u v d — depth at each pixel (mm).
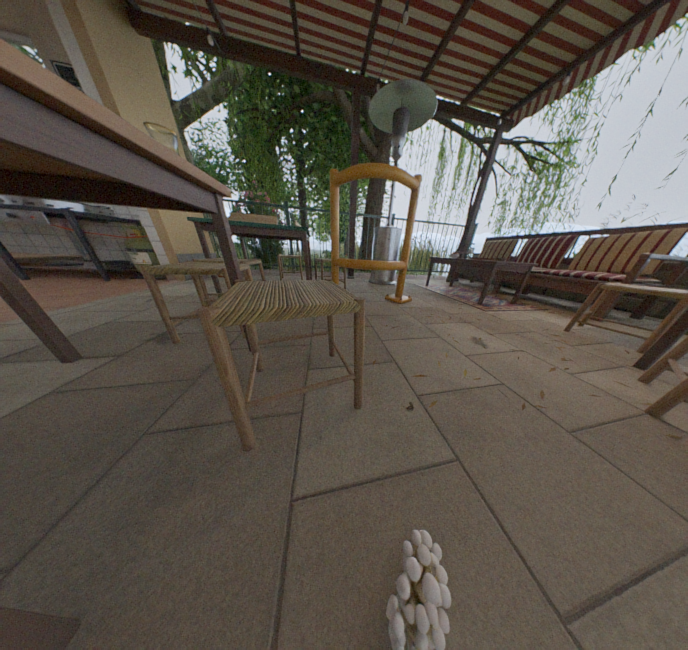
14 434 402
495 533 299
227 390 320
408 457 403
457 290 2468
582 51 1715
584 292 1552
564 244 1997
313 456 394
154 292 698
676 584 260
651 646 216
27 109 189
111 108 1441
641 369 802
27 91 184
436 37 1658
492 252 2830
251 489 335
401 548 278
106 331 864
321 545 276
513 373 727
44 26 1519
